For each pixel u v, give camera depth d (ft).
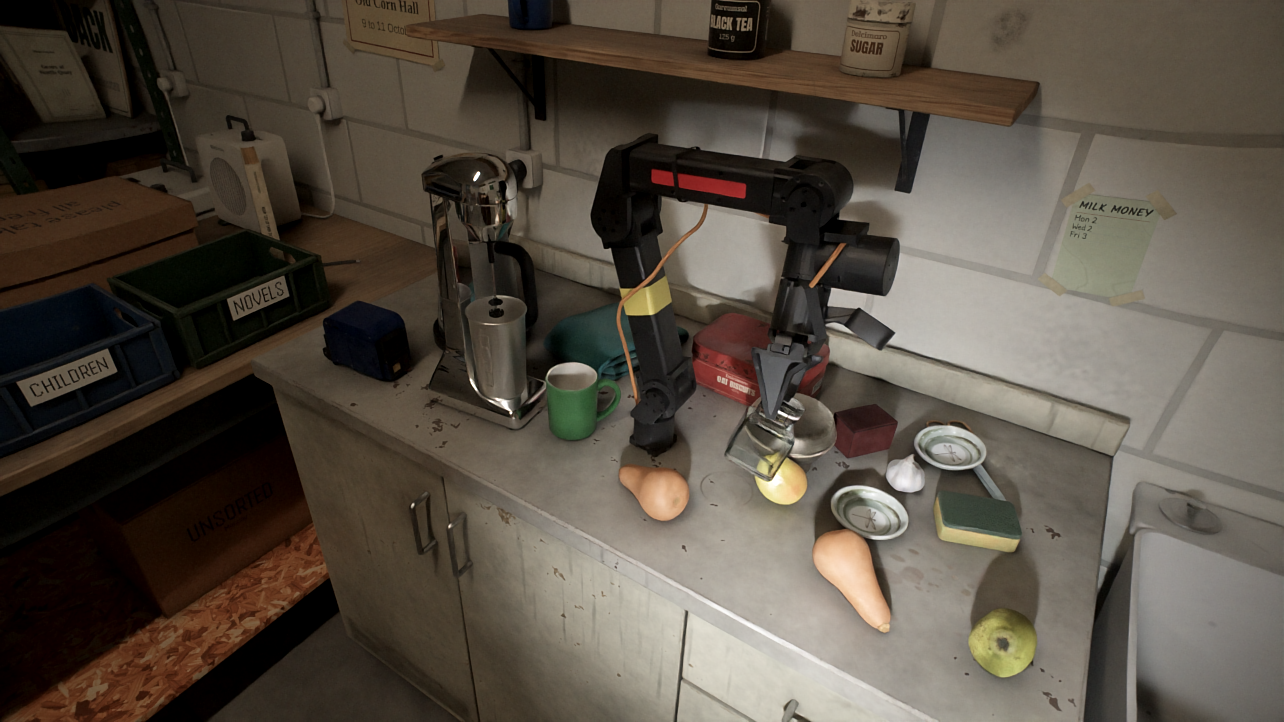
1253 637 3.267
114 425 3.781
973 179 3.417
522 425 3.596
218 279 4.968
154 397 4.000
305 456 4.477
